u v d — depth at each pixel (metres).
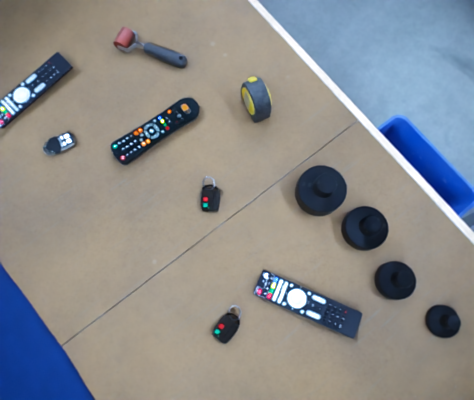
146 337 0.755
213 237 0.800
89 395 0.730
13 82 0.884
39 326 0.759
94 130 0.856
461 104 1.732
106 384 0.735
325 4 1.855
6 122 0.848
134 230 0.804
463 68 1.773
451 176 1.285
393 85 1.754
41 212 0.813
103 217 0.810
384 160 0.838
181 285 0.778
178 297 0.772
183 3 0.932
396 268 0.758
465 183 1.254
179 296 0.773
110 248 0.795
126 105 0.870
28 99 0.856
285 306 0.753
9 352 0.748
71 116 0.864
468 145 1.686
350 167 0.835
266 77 0.885
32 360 0.744
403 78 1.762
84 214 0.812
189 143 0.848
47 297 0.773
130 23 0.919
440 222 0.806
